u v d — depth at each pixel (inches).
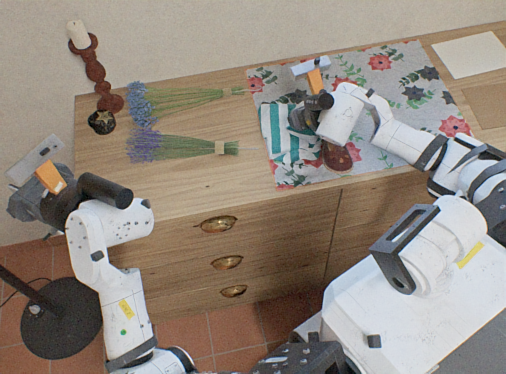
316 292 75.11
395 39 57.57
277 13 51.10
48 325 72.50
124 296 28.45
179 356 30.01
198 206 46.06
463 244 20.88
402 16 55.02
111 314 28.46
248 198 46.33
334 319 23.99
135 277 29.05
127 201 28.38
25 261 79.87
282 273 64.05
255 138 50.25
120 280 28.15
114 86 54.89
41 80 52.07
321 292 75.08
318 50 56.73
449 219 21.13
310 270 65.24
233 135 50.58
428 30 57.69
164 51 52.22
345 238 58.72
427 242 20.86
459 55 55.59
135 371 28.01
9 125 56.56
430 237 20.95
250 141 50.06
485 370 21.05
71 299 74.55
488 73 54.00
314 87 42.13
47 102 54.83
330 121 38.25
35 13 45.40
